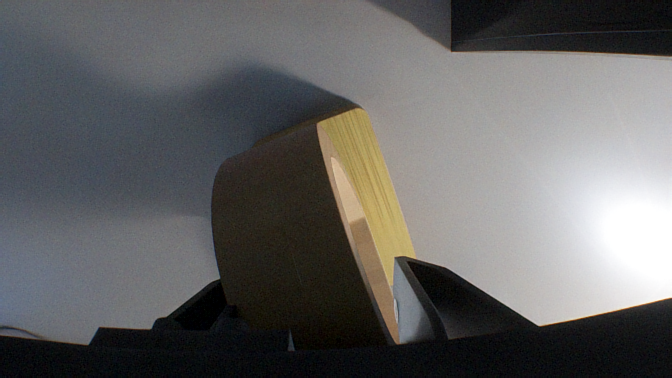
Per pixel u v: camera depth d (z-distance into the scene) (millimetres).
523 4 114
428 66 195
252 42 188
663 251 249
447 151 212
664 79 200
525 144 213
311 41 189
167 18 181
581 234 237
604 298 260
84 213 217
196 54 188
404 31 189
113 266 231
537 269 245
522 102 204
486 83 199
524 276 246
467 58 194
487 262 240
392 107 203
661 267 254
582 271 249
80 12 175
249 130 204
